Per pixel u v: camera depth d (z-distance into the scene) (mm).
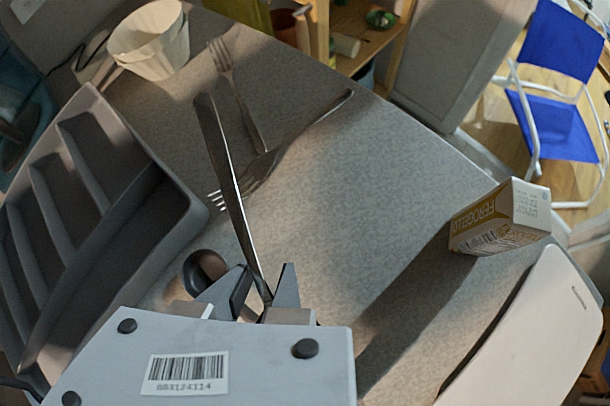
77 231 274
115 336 64
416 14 847
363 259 245
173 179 235
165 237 219
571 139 998
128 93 338
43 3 273
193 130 303
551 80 1331
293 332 70
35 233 281
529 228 143
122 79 350
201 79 328
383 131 282
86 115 330
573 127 1024
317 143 284
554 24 721
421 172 265
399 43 930
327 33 543
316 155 279
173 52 298
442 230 246
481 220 178
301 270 246
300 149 283
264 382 54
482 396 177
